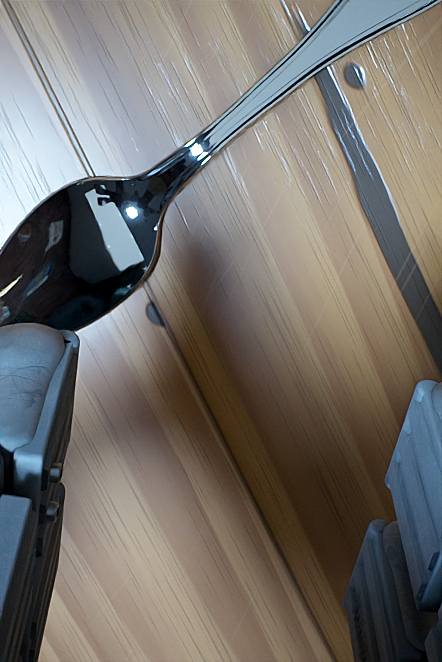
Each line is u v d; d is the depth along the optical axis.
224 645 0.273
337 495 0.265
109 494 0.263
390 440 0.263
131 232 0.248
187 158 0.239
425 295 0.256
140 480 0.263
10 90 0.243
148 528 0.265
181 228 0.251
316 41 0.239
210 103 0.245
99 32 0.241
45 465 0.121
